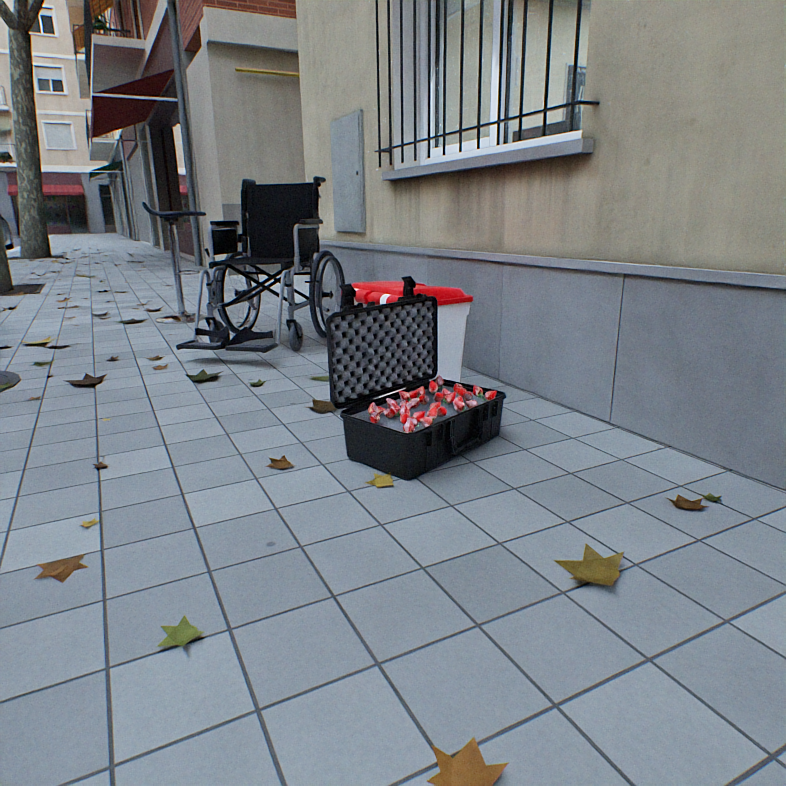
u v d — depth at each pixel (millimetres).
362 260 3676
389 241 3354
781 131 1415
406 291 1926
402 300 1867
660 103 1693
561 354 2182
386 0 3000
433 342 2039
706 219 1618
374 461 1670
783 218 1439
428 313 1996
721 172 1561
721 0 1498
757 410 1544
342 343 1719
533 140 2409
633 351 1881
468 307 2270
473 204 2578
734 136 1517
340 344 1721
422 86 3101
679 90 1635
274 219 3474
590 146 1929
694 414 1714
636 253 1842
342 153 3720
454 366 2316
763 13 1413
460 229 2696
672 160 1685
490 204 2470
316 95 4025
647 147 1753
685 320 1697
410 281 1930
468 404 1768
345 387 1766
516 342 2411
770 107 1429
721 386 1625
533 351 2323
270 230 3490
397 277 3282
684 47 1604
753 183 1491
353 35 3391
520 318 2366
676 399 1762
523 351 2379
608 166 1892
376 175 3383
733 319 1567
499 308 2481
